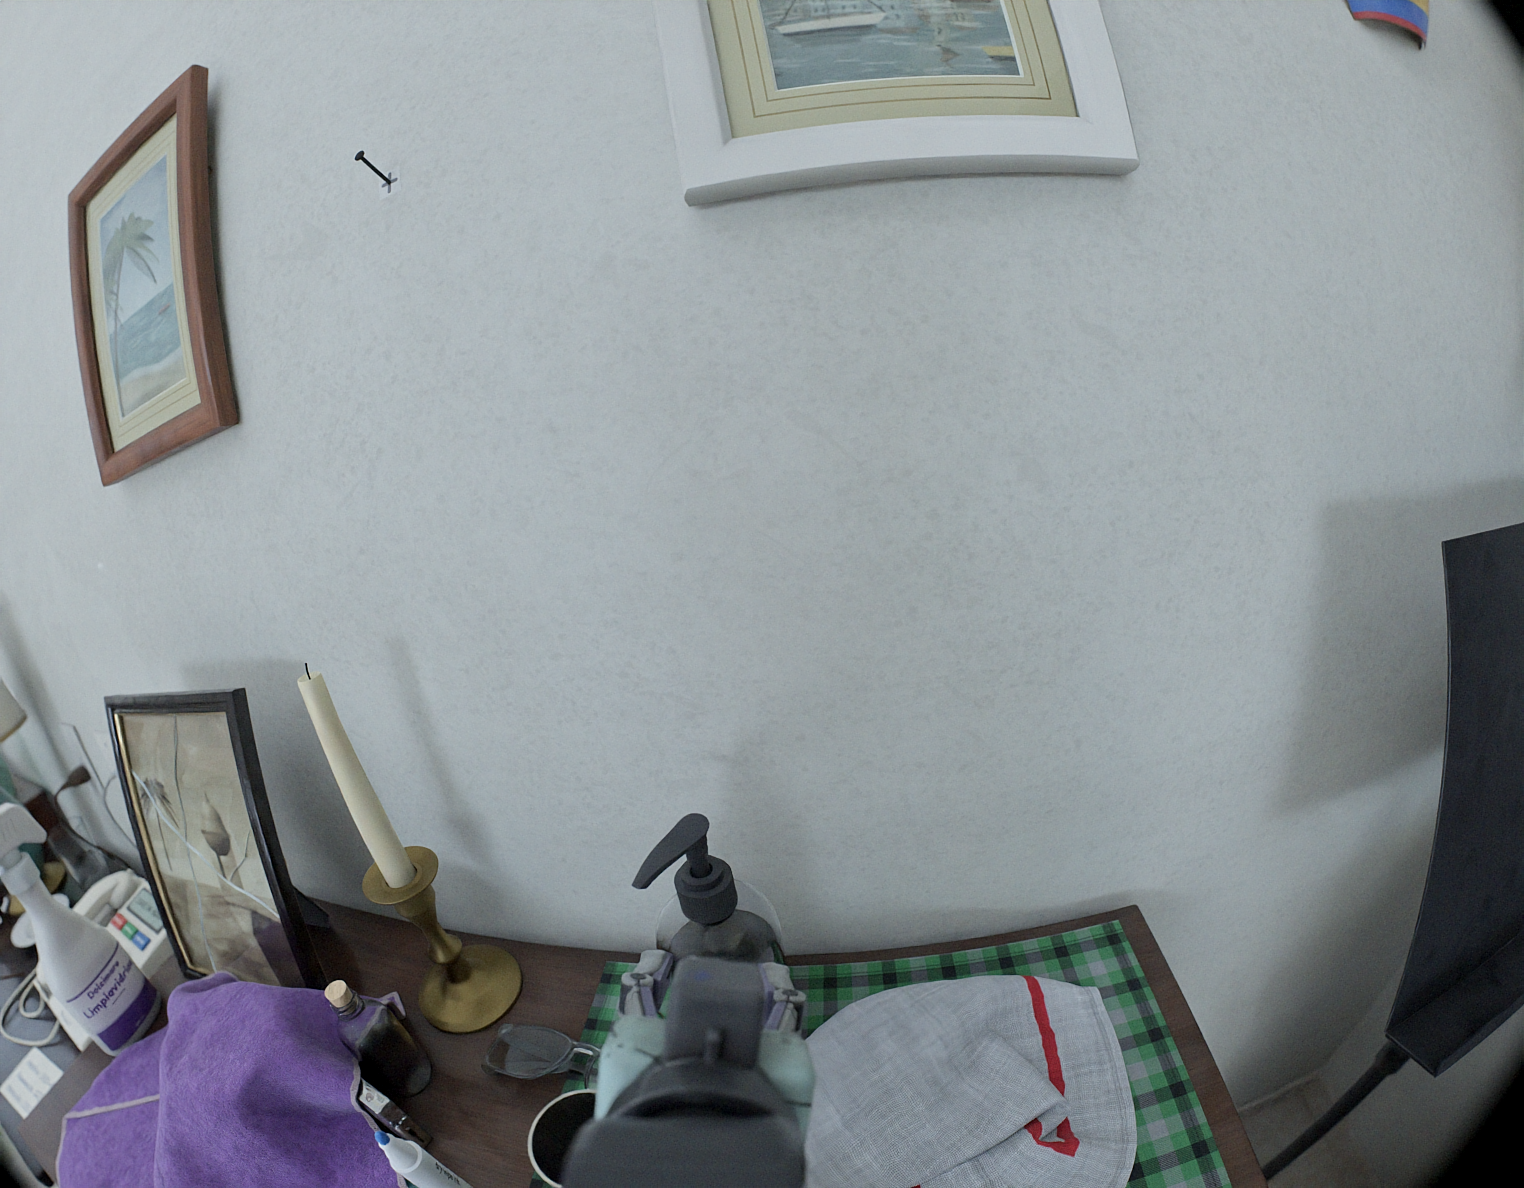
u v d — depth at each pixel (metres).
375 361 0.289
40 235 0.286
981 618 0.290
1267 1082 0.436
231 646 0.369
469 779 0.365
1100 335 0.242
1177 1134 0.158
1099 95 0.188
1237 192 0.204
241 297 0.286
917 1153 0.192
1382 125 0.160
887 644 0.301
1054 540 0.274
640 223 0.255
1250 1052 0.406
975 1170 0.182
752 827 0.346
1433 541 0.230
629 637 0.317
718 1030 0.108
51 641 0.441
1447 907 0.118
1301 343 0.220
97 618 0.402
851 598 0.296
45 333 0.316
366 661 0.349
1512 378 0.178
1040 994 0.271
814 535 0.289
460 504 0.307
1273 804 0.302
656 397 0.279
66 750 0.517
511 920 0.408
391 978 0.347
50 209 0.277
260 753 0.400
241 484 0.324
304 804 0.409
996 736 0.309
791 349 0.265
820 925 0.367
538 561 0.311
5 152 0.257
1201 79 0.188
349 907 0.421
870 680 0.308
